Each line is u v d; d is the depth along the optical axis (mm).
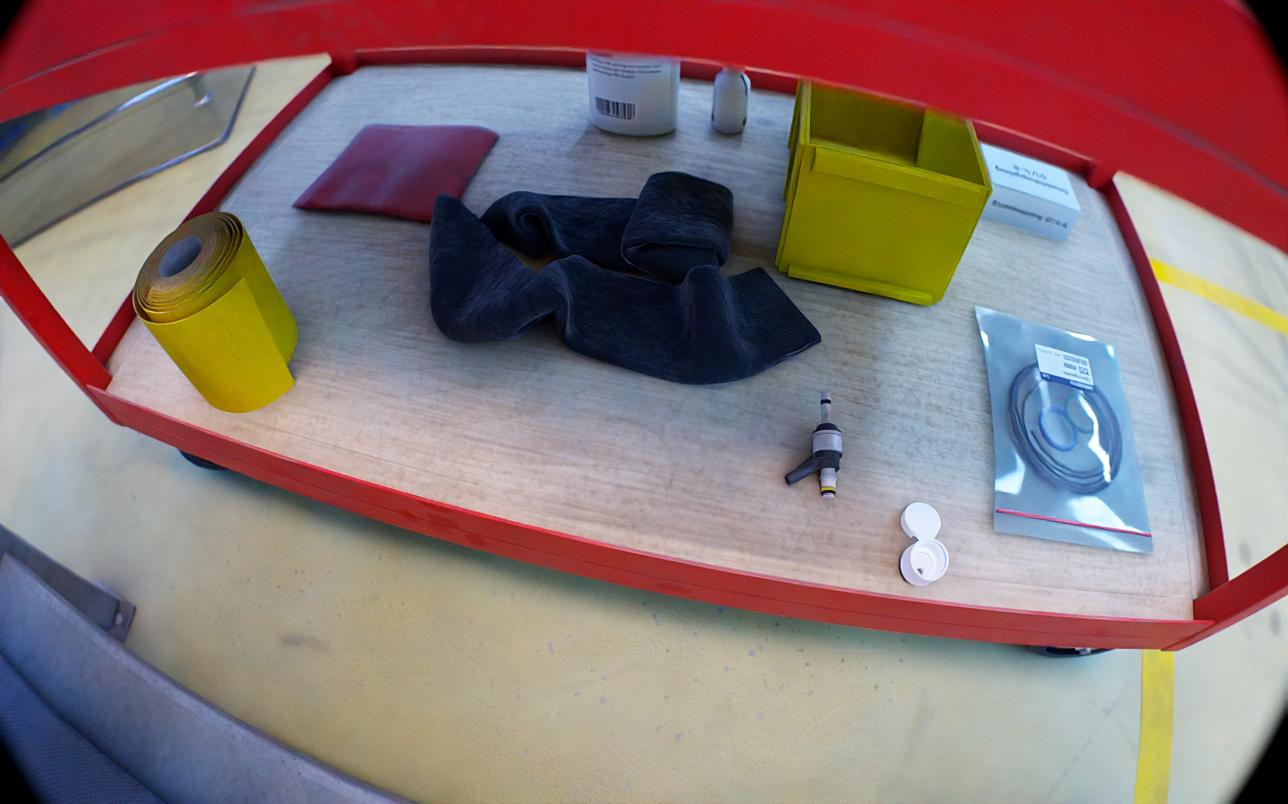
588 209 563
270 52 136
